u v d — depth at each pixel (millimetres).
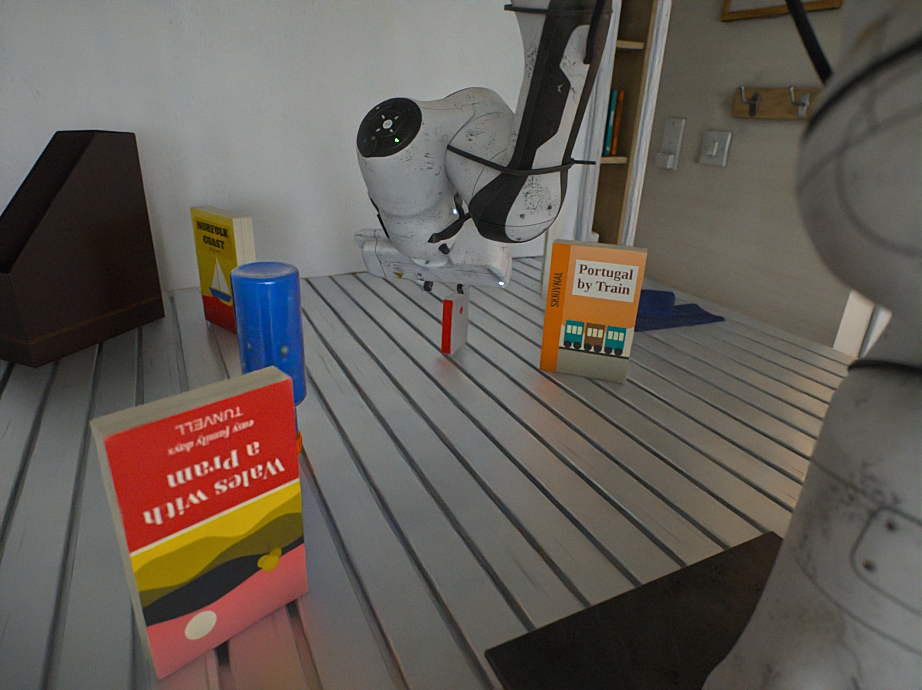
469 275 766
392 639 438
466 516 571
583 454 680
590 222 1549
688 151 1659
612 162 1799
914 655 238
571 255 814
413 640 438
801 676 275
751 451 702
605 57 1388
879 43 160
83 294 879
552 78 473
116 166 895
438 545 532
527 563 515
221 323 994
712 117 1573
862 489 243
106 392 773
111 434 327
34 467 616
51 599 459
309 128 1180
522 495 605
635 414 774
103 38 987
